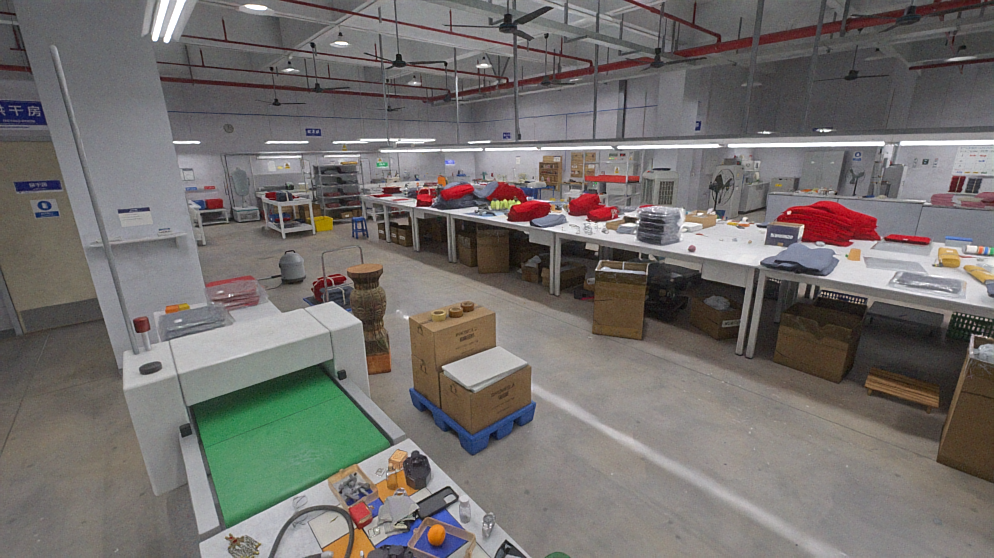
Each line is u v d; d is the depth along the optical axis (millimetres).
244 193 12128
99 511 2323
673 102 9389
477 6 4985
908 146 13860
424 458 1663
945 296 2888
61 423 3097
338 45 7529
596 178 10560
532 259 6393
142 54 3384
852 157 11521
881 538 2098
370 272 3488
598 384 3526
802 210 4622
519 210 6141
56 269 4731
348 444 1807
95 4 3156
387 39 10872
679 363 3850
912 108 13619
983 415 2402
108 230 3459
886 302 5263
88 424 3083
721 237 4896
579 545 2092
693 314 4640
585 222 6021
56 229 4669
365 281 3528
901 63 11054
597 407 3212
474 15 8932
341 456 1736
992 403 2366
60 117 3153
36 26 2986
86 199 3336
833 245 4418
